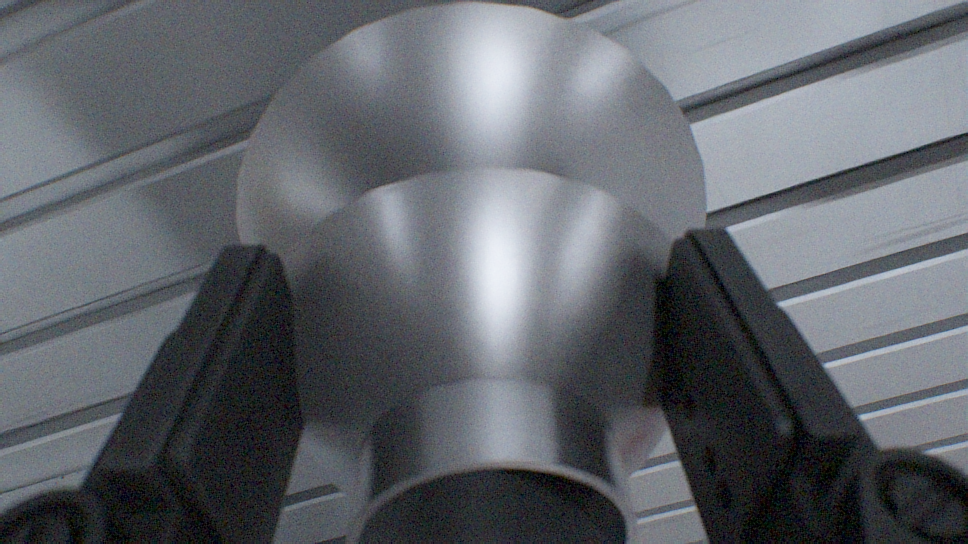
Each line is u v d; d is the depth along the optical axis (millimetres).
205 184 175
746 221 196
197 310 73
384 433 83
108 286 195
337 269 88
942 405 258
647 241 94
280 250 129
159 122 164
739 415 69
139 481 56
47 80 155
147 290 212
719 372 74
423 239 85
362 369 86
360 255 87
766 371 66
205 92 159
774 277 209
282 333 88
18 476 250
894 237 202
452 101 110
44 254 186
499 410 78
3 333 206
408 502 104
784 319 70
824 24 158
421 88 111
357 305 86
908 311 223
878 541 51
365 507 76
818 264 207
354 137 113
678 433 90
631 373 91
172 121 164
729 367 71
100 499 61
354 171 115
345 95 114
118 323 205
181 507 61
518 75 112
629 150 119
